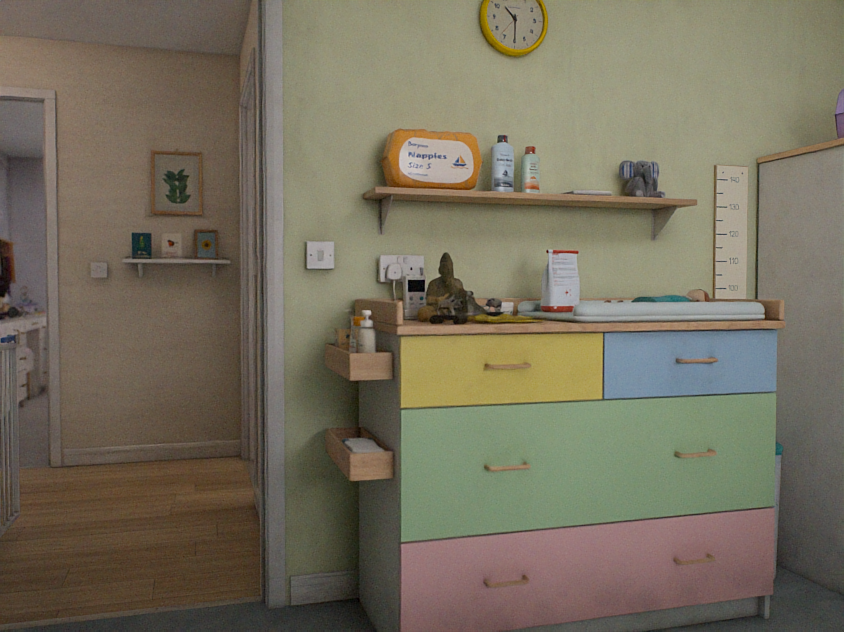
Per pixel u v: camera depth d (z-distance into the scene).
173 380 4.528
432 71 2.537
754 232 2.919
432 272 2.559
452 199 2.483
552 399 2.108
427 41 2.529
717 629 2.285
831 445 2.574
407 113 2.517
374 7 2.475
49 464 4.376
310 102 2.426
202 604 2.453
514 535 2.089
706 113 2.842
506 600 2.088
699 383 2.242
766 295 2.859
